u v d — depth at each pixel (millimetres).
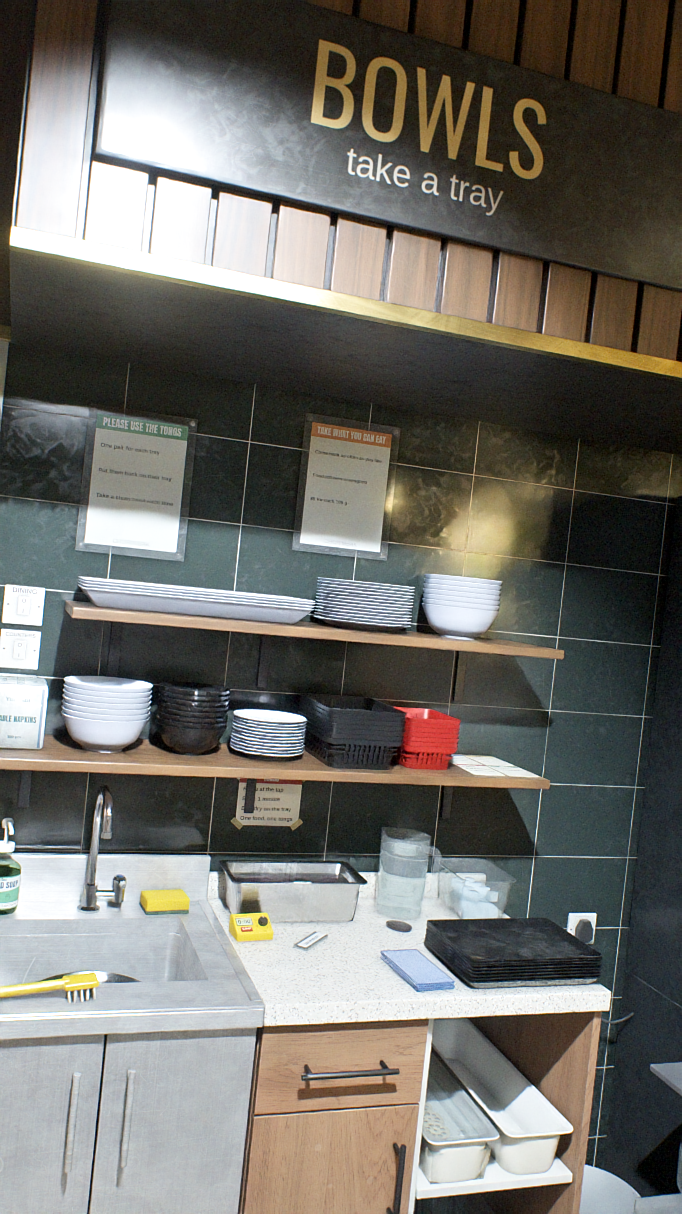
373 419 2448
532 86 1726
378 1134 1894
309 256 1637
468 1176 1982
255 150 1579
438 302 1728
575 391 2077
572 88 1750
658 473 2716
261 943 2087
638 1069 2624
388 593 2215
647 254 1816
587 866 2711
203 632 2342
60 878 2229
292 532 2398
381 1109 1893
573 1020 2101
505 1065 2305
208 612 2116
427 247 1701
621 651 2709
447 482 2520
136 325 1899
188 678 2337
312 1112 1850
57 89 1500
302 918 2235
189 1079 1771
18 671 2215
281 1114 1832
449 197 1688
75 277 1617
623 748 2728
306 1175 1851
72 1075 1700
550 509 2617
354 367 2066
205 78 1549
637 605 2718
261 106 1579
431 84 1667
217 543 2342
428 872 2561
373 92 1636
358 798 2489
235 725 2257
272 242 1637
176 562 2313
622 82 1805
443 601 2305
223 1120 1795
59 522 2226
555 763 2662
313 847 2458
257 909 2198
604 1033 2757
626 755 2732
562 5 1757
